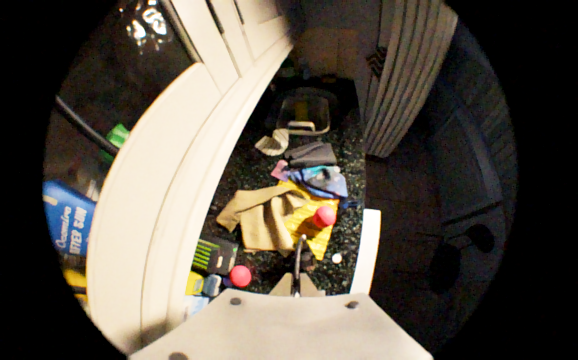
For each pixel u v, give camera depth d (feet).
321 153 1.697
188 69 0.329
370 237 1.339
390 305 2.377
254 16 0.493
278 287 0.367
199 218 0.456
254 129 2.145
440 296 1.747
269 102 2.405
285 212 1.472
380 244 3.381
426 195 3.548
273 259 1.296
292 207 1.405
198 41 0.297
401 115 2.339
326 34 1.695
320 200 1.469
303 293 0.322
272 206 1.412
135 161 0.236
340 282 1.067
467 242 1.503
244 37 0.494
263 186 1.682
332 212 1.219
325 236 1.296
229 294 0.198
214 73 0.420
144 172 0.265
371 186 4.233
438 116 3.315
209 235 1.378
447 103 2.634
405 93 1.849
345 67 2.185
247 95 0.667
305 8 1.344
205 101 0.425
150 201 0.287
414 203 3.594
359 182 1.474
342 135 1.795
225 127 0.563
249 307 0.165
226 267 1.207
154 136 0.278
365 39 1.541
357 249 1.177
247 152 1.961
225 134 0.568
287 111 2.783
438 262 1.574
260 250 1.359
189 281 0.926
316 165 1.593
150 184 0.285
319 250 1.246
